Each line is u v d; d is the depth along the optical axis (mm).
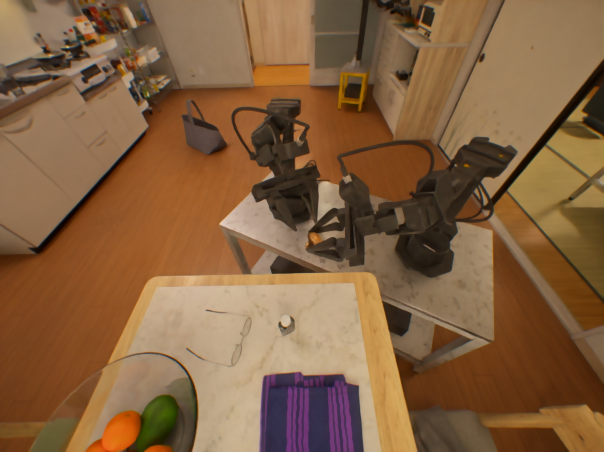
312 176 494
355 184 361
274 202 447
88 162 2003
